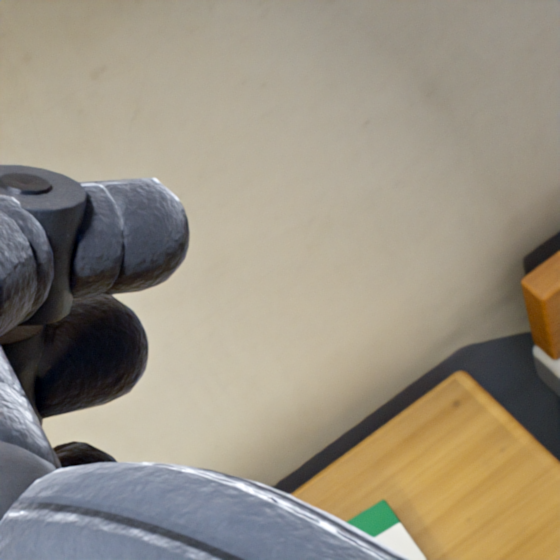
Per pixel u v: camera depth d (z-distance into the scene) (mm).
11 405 130
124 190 186
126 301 479
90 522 109
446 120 498
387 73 469
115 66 413
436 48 472
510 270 577
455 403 574
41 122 413
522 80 504
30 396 196
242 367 532
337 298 533
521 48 493
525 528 537
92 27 400
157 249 186
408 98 482
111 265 183
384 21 453
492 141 518
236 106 446
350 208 504
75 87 411
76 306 202
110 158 435
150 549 106
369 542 108
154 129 436
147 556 106
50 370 196
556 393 605
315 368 555
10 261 168
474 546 541
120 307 204
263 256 498
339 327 545
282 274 509
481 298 580
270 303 516
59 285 181
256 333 523
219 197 468
